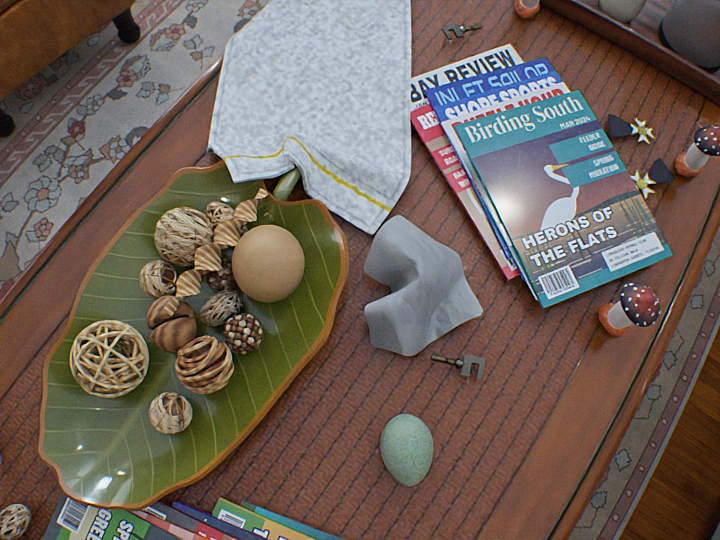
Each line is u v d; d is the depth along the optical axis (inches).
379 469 24.67
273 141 28.63
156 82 55.51
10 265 48.73
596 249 26.79
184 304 24.64
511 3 33.95
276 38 32.10
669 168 30.02
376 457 24.85
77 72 56.10
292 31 32.29
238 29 57.85
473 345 26.61
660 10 33.46
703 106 31.46
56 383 23.81
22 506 22.66
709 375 45.89
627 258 26.65
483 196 27.86
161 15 58.66
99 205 28.85
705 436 44.08
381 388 25.91
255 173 26.55
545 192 27.81
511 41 32.86
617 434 24.80
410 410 25.57
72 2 46.81
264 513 23.55
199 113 30.77
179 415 22.96
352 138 29.78
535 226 27.17
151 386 24.98
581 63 32.40
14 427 24.99
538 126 29.14
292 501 24.17
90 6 48.65
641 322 23.53
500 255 27.30
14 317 26.73
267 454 24.86
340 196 28.62
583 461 24.63
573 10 32.33
